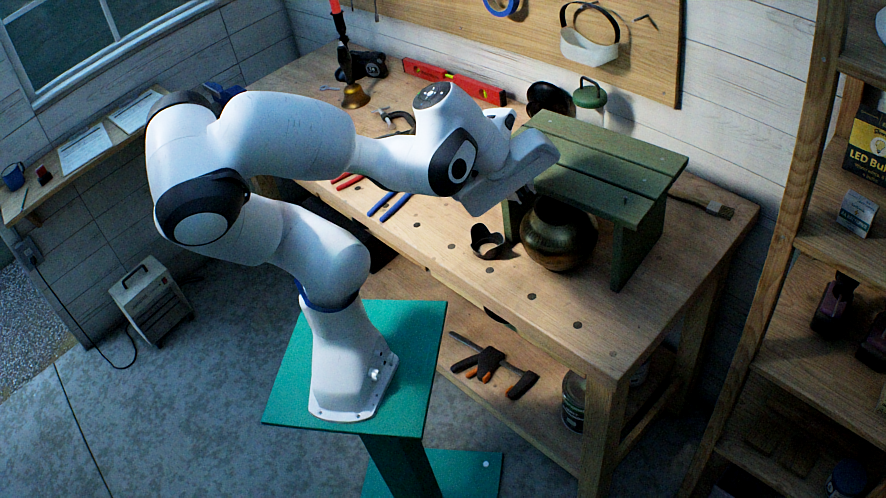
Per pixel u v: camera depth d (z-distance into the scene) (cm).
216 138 70.4
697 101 130.9
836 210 87.1
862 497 111.7
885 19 66.3
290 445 209.1
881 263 77.3
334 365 113.6
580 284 124.9
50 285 231.9
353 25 223.8
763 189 129.6
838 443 120.4
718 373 179.3
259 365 238.1
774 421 131.4
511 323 126.2
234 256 86.3
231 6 238.5
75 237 232.8
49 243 224.3
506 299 125.3
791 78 107.4
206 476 203.1
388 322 132.0
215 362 242.4
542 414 176.4
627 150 119.3
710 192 138.5
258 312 259.6
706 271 121.4
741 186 134.5
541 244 120.2
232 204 69.6
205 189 66.8
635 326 114.9
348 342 113.2
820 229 84.8
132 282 241.8
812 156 74.4
